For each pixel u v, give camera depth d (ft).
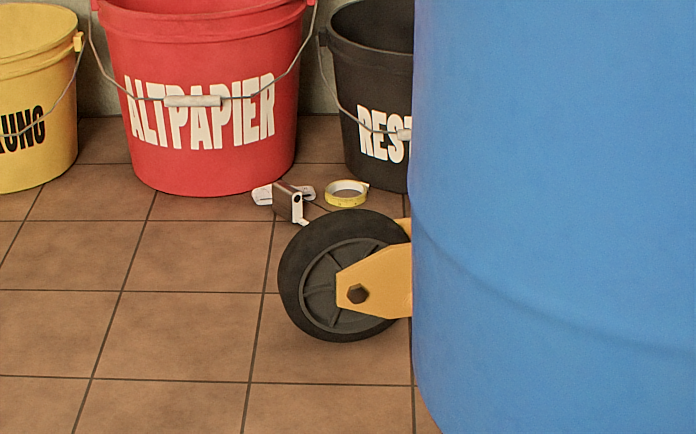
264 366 4.428
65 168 6.004
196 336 4.632
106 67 6.487
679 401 2.714
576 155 2.502
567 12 2.339
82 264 5.182
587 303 2.679
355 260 4.334
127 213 5.578
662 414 2.756
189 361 4.486
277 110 5.506
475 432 3.255
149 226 5.450
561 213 2.609
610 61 2.323
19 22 6.163
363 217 4.228
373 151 5.505
